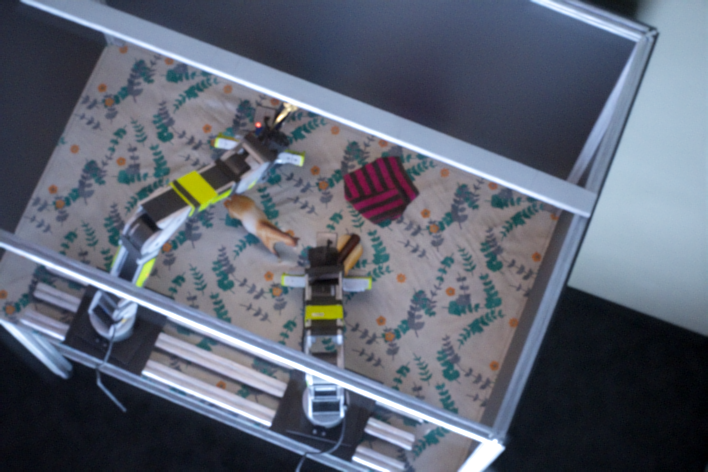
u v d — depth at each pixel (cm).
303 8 268.1
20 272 310.4
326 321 265.6
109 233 313.1
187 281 310.5
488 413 278.5
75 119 320.1
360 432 298.7
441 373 306.0
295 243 297.8
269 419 299.7
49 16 281.5
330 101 215.1
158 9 298.1
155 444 388.4
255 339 207.1
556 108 265.3
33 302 308.7
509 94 268.0
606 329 398.9
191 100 321.7
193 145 318.8
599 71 243.0
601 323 399.4
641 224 331.4
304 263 312.0
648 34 220.7
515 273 312.1
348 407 298.0
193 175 276.3
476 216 315.4
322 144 319.3
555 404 393.1
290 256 312.3
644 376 395.5
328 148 319.1
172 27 305.1
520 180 212.2
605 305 400.8
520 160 298.3
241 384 304.6
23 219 313.6
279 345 206.7
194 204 271.3
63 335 303.7
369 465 299.4
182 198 271.5
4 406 390.4
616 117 216.9
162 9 297.2
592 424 391.7
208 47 217.2
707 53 239.4
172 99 321.7
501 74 260.8
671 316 391.9
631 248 350.3
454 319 309.2
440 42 258.2
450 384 305.3
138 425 389.7
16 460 386.5
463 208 315.9
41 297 306.4
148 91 322.1
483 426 204.0
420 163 318.5
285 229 314.0
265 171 286.6
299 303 309.6
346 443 296.5
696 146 277.7
